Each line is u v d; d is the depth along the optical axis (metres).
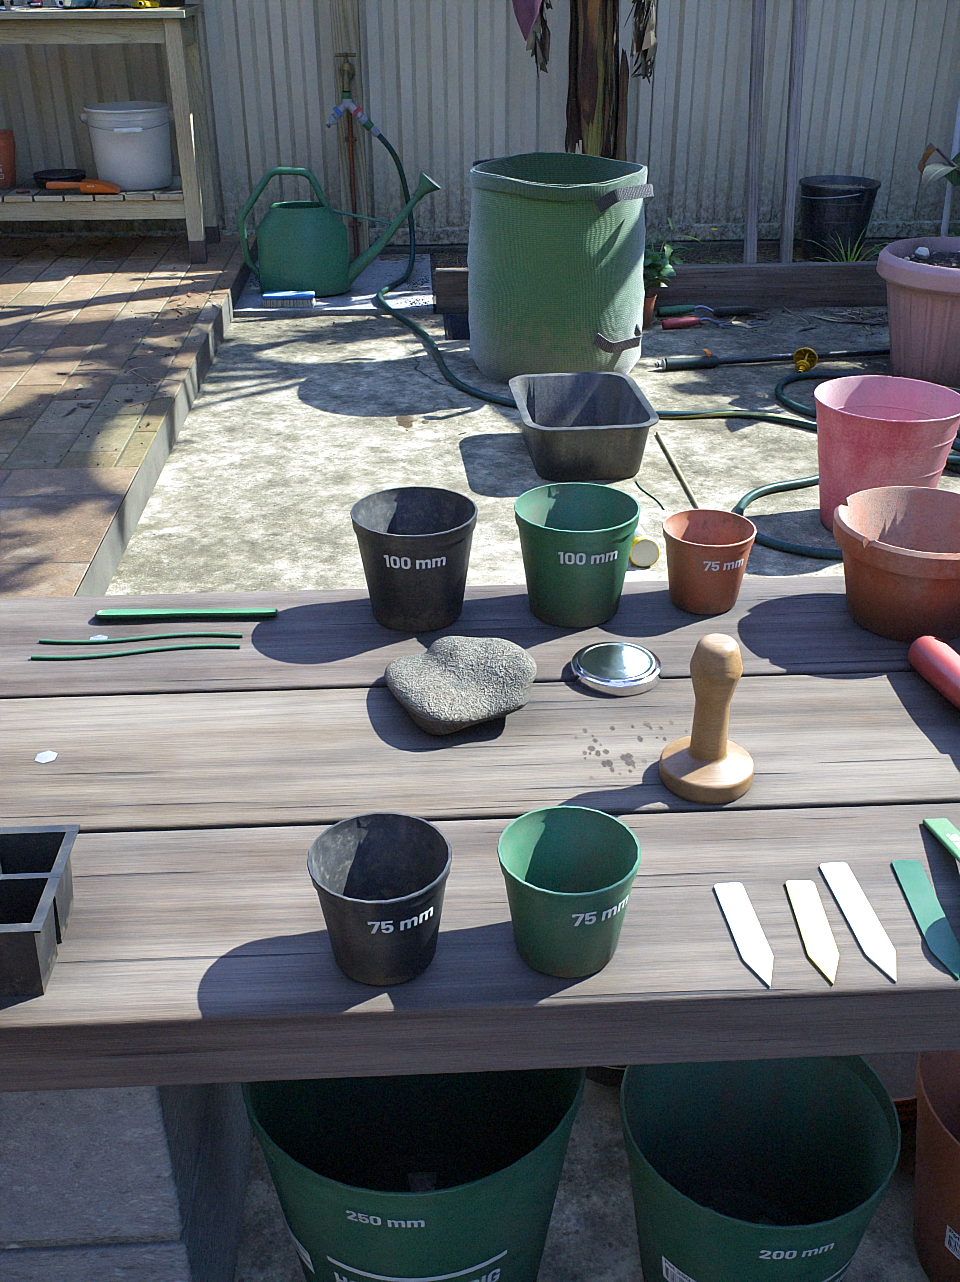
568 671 0.970
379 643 1.009
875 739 0.887
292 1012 0.664
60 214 4.099
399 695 0.899
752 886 0.750
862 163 4.608
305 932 0.717
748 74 4.443
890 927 0.719
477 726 0.903
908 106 4.544
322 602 1.072
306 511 2.608
